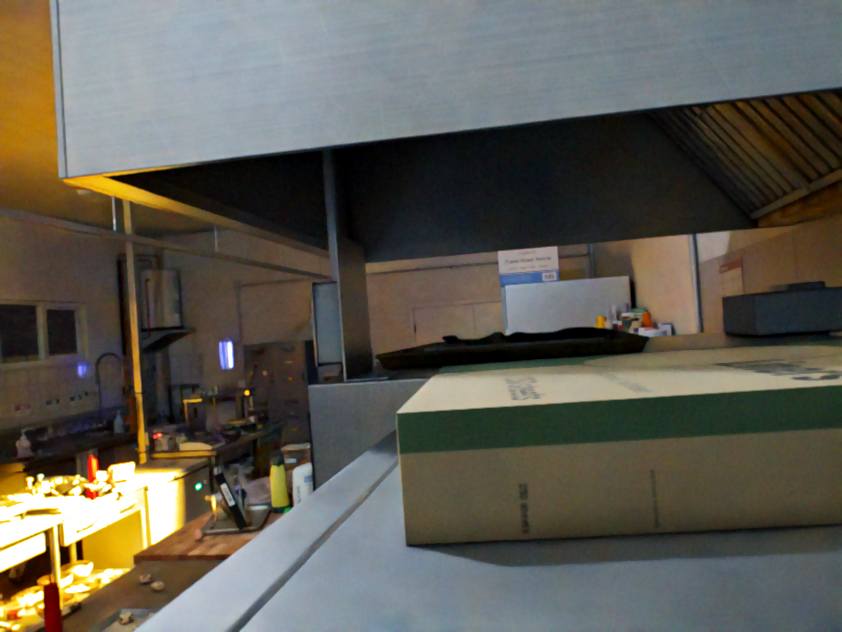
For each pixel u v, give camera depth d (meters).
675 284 3.583
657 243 4.003
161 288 9.261
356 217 2.088
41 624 2.409
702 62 0.704
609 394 0.325
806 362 0.415
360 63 0.762
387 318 9.332
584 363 0.553
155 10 0.802
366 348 1.062
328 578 0.280
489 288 9.116
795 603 0.224
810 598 0.227
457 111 0.744
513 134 2.015
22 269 7.398
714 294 2.813
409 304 9.272
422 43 0.751
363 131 0.760
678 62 0.708
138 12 0.805
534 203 2.003
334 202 1.017
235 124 0.785
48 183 6.352
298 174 1.662
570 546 0.298
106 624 2.351
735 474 0.303
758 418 0.302
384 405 0.922
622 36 0.717
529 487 0.311
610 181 1.969
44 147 5.242
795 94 0.694
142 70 0.804
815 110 1.248
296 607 0.252
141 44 0.804
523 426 0.312
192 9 0.794
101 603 2.635
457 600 0.248
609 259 6.540
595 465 0.308
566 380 0.415
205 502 5.956
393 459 0.525
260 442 7.195
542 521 0.310
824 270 1.728
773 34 0.693
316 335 0.966
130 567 5.152
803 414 0.300
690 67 0.706
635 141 1.959
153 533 5.136
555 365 0.554
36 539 4.021
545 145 1.999
